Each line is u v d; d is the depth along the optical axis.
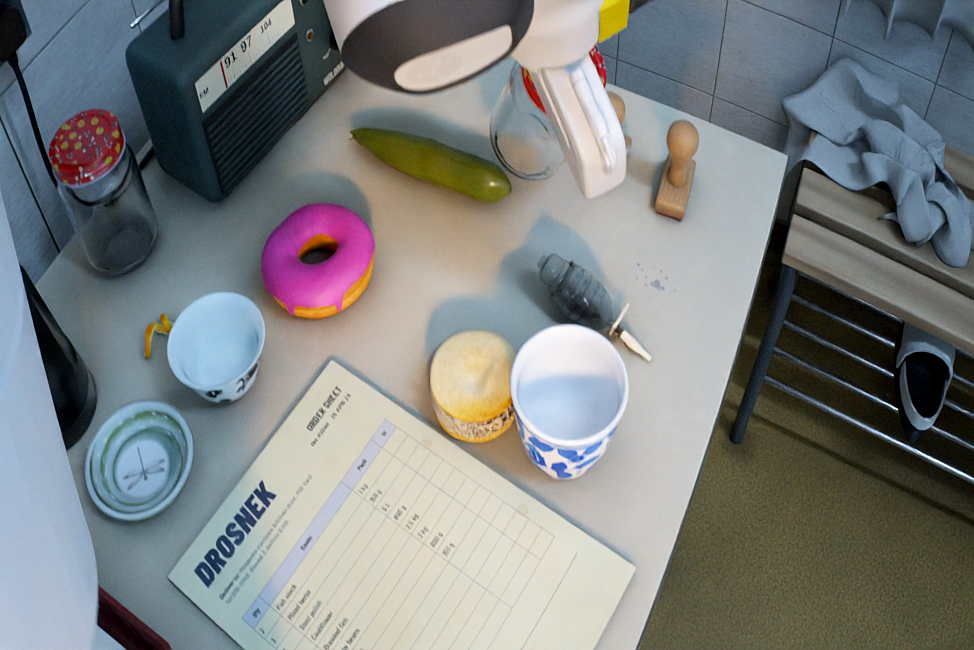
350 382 0.748
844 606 1.299
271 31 0.832
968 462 1.386
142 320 0.821
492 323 0.771
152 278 0.847
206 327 0.768
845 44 1.304
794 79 1.414
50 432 0.164
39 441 0.155
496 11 0.455
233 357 0.774
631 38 1.574
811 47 1.351
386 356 0.766
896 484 1.394
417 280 0.806
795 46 1.370
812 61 1.367
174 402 0.768
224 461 0.731
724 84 1.515
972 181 1.178
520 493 0.675
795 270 1.184
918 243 1.114
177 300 0.829
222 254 0.852
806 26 1.333
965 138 1.253
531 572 0.640
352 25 0.466
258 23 0.813
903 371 1.284
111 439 0.739
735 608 1.337
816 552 1.360
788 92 1.439
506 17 0.459
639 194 0.828
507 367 0.701
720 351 0.725
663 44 1.540
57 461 0.167
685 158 0.772
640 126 0.876
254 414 0.752
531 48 0.547
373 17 0.455
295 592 0.655
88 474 0.711
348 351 0.774
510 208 0.837
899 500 1.377
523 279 0.791
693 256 0.781
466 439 0.708
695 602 1.355
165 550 0.693
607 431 0.617
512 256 0.807
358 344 0.777
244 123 0.853
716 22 1.441
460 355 0.714
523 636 0.614
